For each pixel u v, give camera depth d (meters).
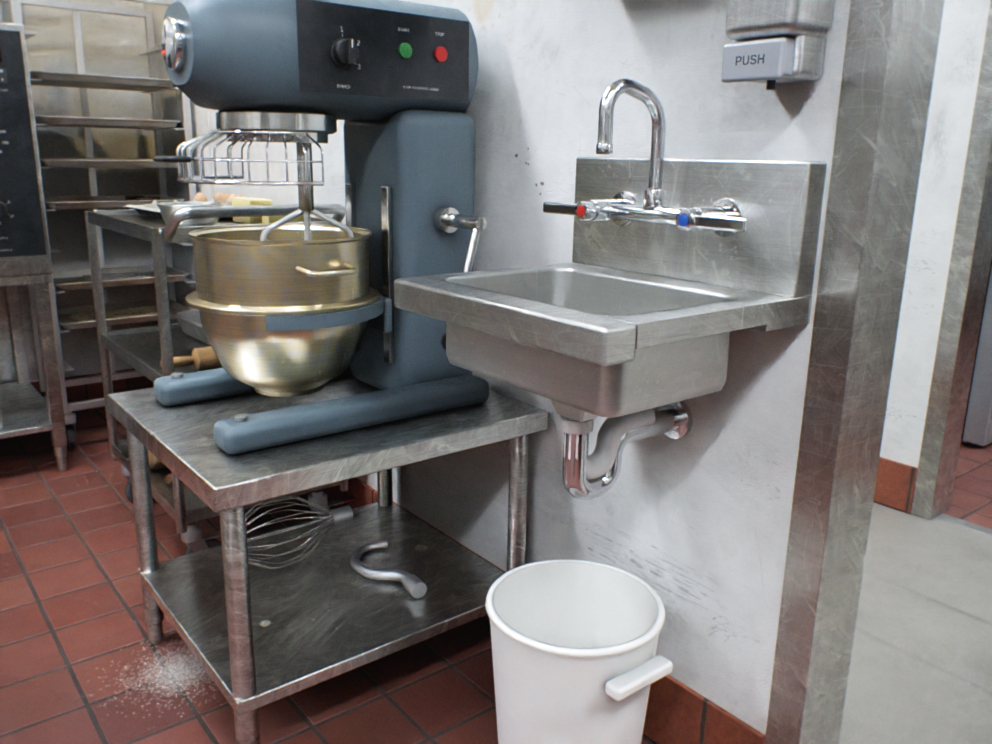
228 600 1.300
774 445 1.228
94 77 2.693
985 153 2.211
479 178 1.693
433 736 1.523
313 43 1.331
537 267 1.378
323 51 1.345
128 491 2.435
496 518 1.817
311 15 1.320
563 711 1.211
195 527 2.023
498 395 1.700
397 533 1.937
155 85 2.817
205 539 2.046
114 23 3.137
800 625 1.235
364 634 1.530
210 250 1.391
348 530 1.948
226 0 1.267
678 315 0.982
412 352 1.596
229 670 1.417
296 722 1.552
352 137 1.626
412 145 1.500
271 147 2.457
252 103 1.350
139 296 3.400
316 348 1.443
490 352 1.157
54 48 3.033
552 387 1.063
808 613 1.221
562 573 1.433
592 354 0.918
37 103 3.036
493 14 1.587
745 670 1.331
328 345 1.455
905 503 2.516
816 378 1.156
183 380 1.592
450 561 1.809
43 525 2.340
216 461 1.315
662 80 1.294
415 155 1.506
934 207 2.335
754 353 1.232
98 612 1.908
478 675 1.701
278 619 1.574
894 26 1.013
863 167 1.061
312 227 1.661
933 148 2.314
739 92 1.189
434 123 1.517
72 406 2.851
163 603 1.624
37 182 2.471
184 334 2.392
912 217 1.143
